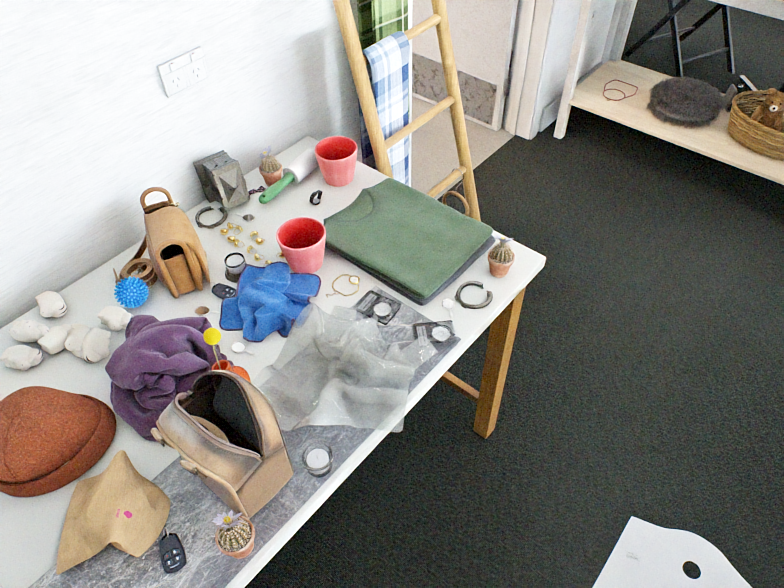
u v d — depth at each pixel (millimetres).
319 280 1363
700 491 1852
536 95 2905
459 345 1240
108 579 946
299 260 1327
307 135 1782
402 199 1495
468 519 1806
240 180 1498
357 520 1809
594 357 2188
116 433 1119
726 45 3460
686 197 2769
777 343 2217
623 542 1751
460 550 1747
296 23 1547
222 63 1431
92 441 1060
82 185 1304
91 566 960
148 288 1355
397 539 1771
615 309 2335
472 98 3100
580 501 1837
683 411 2036
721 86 3399
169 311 1313
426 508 1830
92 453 1061
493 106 3042
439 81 3177
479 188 2835
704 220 2664
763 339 2230
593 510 1818
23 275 1298
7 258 1252
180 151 1459
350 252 1366
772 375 2125
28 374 1209
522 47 2783
